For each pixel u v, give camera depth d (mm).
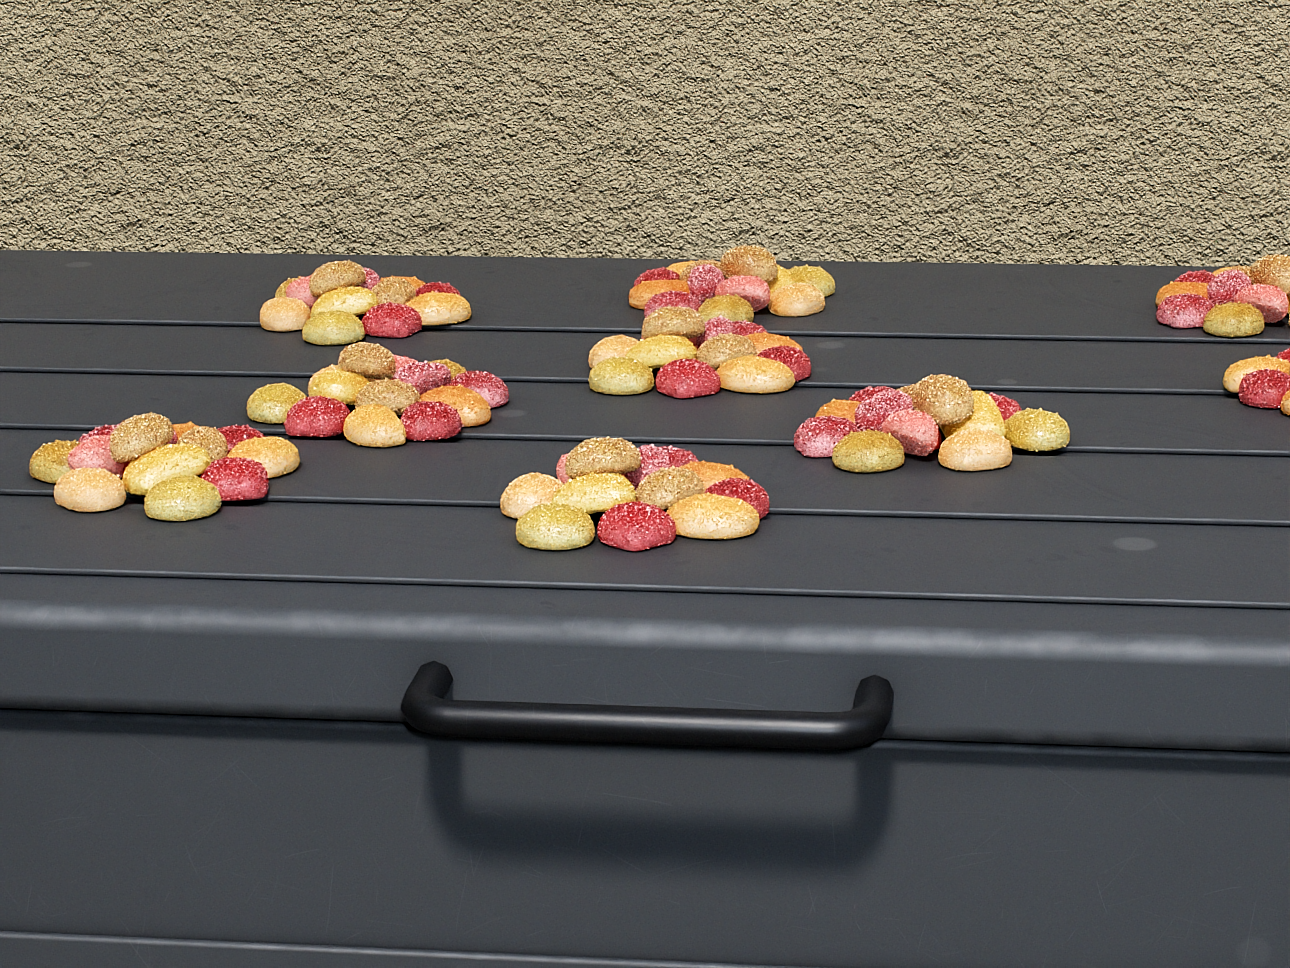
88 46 1518
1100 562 961
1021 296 1346
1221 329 1253
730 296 1290
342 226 1528
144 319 1316
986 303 1323
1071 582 942
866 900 945
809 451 1083
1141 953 938
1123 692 901
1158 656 897
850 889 945
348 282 1294
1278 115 1449
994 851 935
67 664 945
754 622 917
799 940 952
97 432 1088
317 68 1505
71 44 1519
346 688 934
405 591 950
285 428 1124
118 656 942
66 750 967
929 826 935
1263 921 929
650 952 960
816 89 1475
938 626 911
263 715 943
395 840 961
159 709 947
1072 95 1459
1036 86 1460
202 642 936
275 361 1238
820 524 1005
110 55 1517
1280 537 984
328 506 1043
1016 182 1475
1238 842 923
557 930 962
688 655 916
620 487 995
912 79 1467
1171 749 919
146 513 1023
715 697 919
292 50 1504
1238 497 1029
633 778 944
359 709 937
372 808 959
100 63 1519
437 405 1119
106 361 1242
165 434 1049
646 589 946
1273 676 893
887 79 1469
